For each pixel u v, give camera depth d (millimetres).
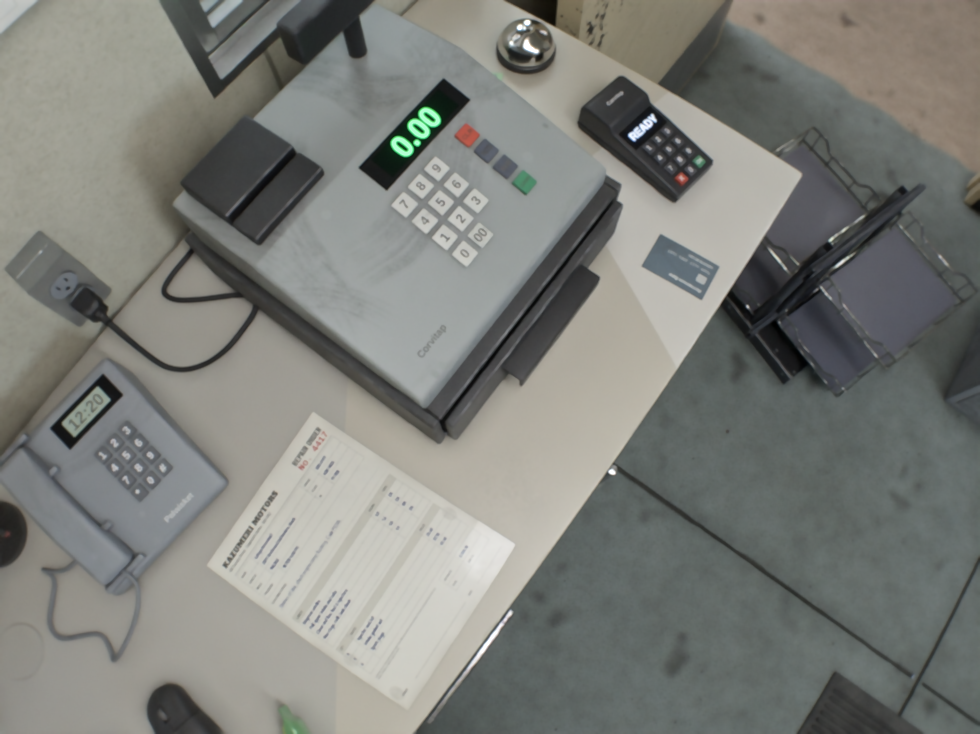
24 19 529
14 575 762
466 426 784
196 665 732
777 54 2066
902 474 1673
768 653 1558
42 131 611
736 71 2046
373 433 807
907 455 1687
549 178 741
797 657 1552
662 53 1558
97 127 667
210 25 749
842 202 1541
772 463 1693
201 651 737
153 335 849
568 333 838
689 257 863
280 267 669
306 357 836
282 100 721
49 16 546
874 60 2061
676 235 873
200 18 730
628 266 862
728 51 2070
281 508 782
